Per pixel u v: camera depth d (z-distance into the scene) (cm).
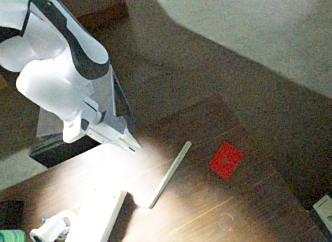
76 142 87.1
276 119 175.0
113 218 68.6
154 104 185.8
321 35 220.8
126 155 83.8
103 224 63.7
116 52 218.0
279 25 230.2
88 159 83.4
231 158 80.9
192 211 73.2
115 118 56.0
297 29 226.3
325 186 148.4
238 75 198.5
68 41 42.0
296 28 227.1
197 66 205.5
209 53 213.3
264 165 80.2
